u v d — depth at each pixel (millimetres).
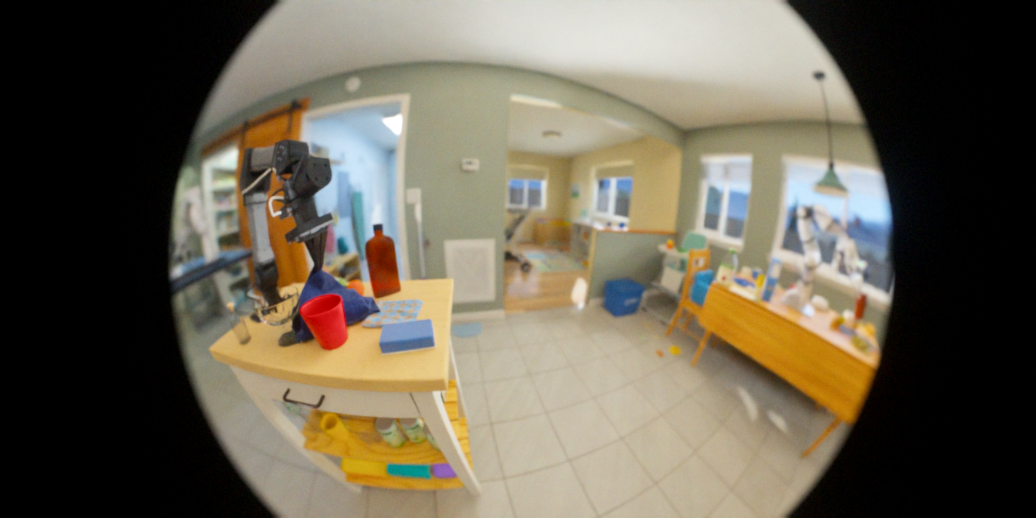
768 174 1208
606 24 767
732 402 869
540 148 4609
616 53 1054
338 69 857
